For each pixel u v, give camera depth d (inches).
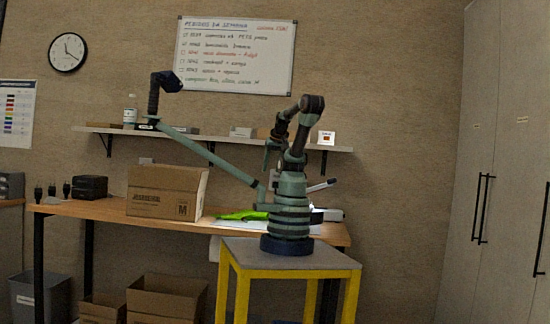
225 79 94.69
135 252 97.77
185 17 95.10
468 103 83.31
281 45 93.41
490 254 65.56
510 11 63.77
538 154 53.35
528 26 57.41
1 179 93.45
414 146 91.54
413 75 91.24
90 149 98.30
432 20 90.54
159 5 96.12
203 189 79.48
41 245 76.89
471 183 78.21
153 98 52.97
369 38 91.95
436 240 91.45
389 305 92.65
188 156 96.12
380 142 92.21
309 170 93.74
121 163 97.63
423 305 91.93
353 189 92.94
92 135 98.18
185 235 96.56
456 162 88.23
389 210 92.31
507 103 64.55
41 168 99.65
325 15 92.72
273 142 66.74
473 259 72.54
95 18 97.65
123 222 73.30
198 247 96.34
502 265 60.51
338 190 93.24
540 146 52.95
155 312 81.43
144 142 97.01
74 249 99.25
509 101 63.81
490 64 72.37
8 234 93.73
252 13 94.19
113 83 97.47
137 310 81.75
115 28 97.21
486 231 68.50
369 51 92.01
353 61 92.38
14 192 95.51
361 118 92.49
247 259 52.61
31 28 99.35
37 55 99.27
